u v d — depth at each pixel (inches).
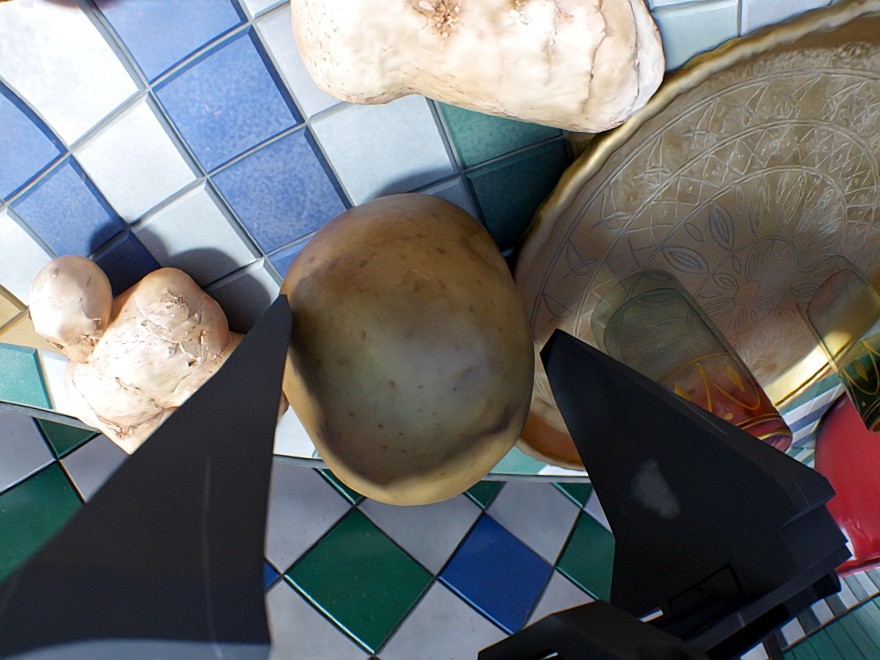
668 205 6.40
